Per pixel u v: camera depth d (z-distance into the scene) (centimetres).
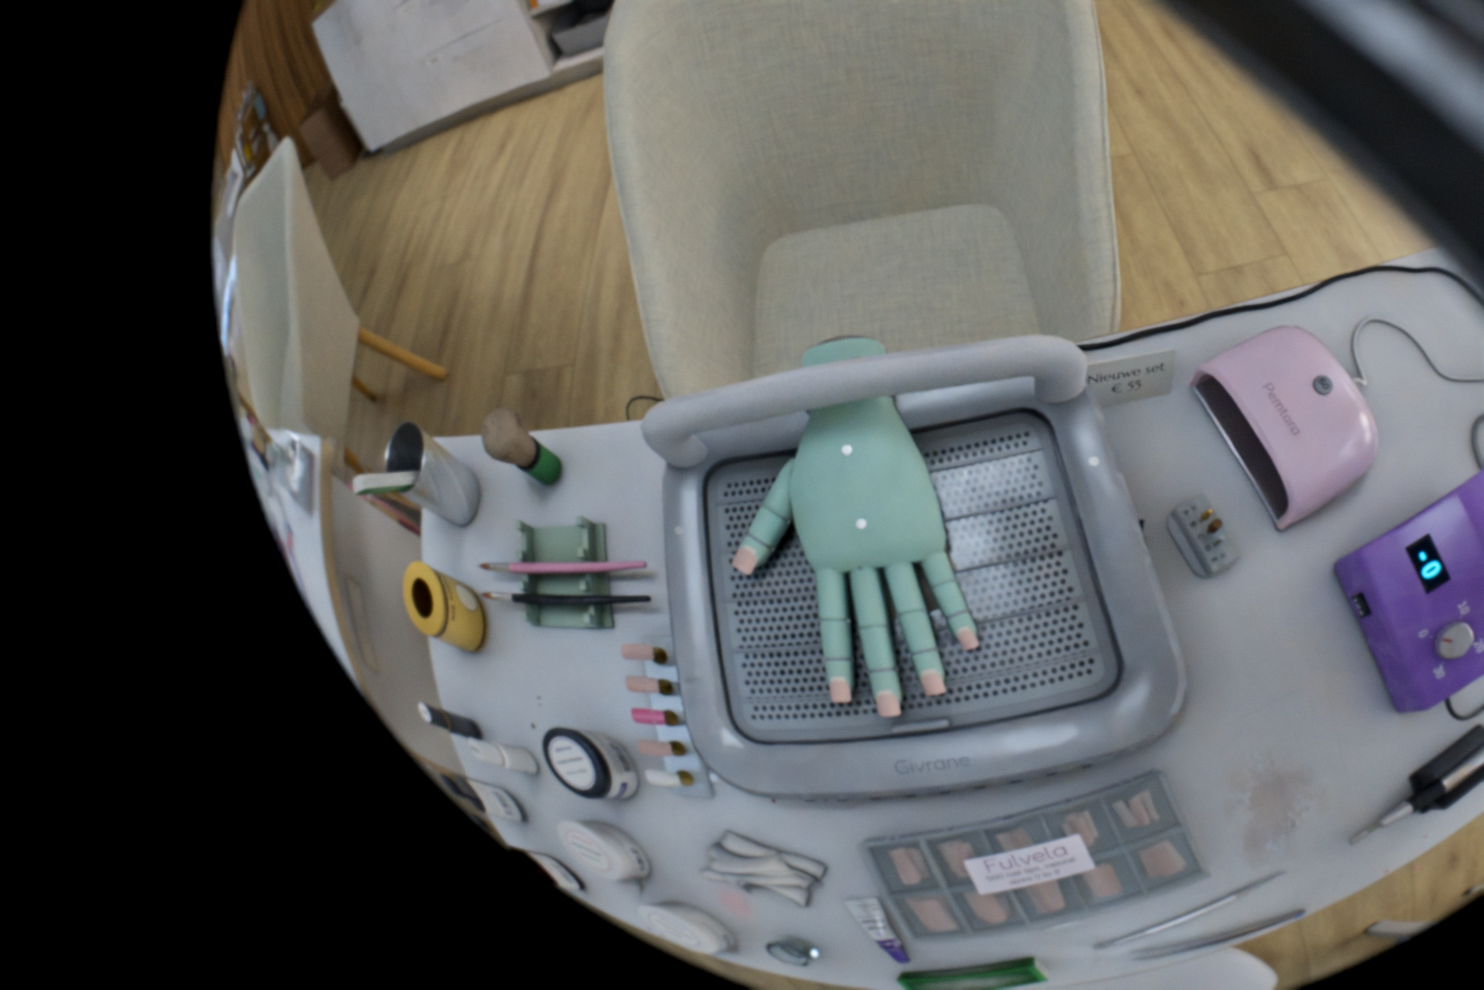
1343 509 40.4
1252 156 171.7
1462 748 24.7
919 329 82.4
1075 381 38.9
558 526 38.1
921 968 17.2
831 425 35.9
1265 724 30.9
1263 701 32.0
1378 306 51.5
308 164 191.3
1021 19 80.1
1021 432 39.6
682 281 69.9
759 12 75.5
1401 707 28.8
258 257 60.6
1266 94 6.5
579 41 193.1
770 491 34.8
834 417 36.1
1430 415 44.5
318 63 161.3
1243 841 25.0
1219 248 151.7
